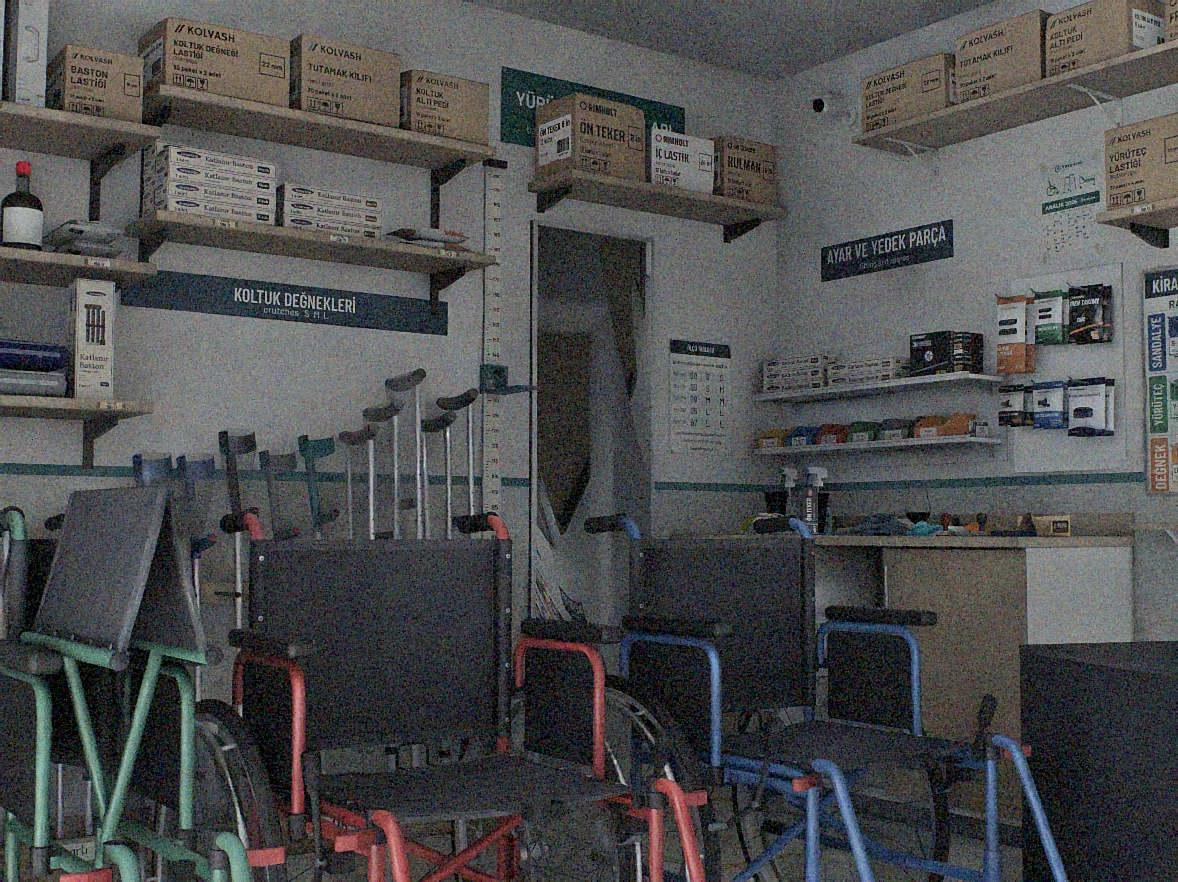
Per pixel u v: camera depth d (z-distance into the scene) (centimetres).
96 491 194.2
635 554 265.2
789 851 386.1
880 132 464.8
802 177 535.0
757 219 515.2
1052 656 280.9
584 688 232.0
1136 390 417.4
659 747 214.5
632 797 209.2
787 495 487.8
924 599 411.2
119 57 365.2
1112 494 422.5
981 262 465.4
